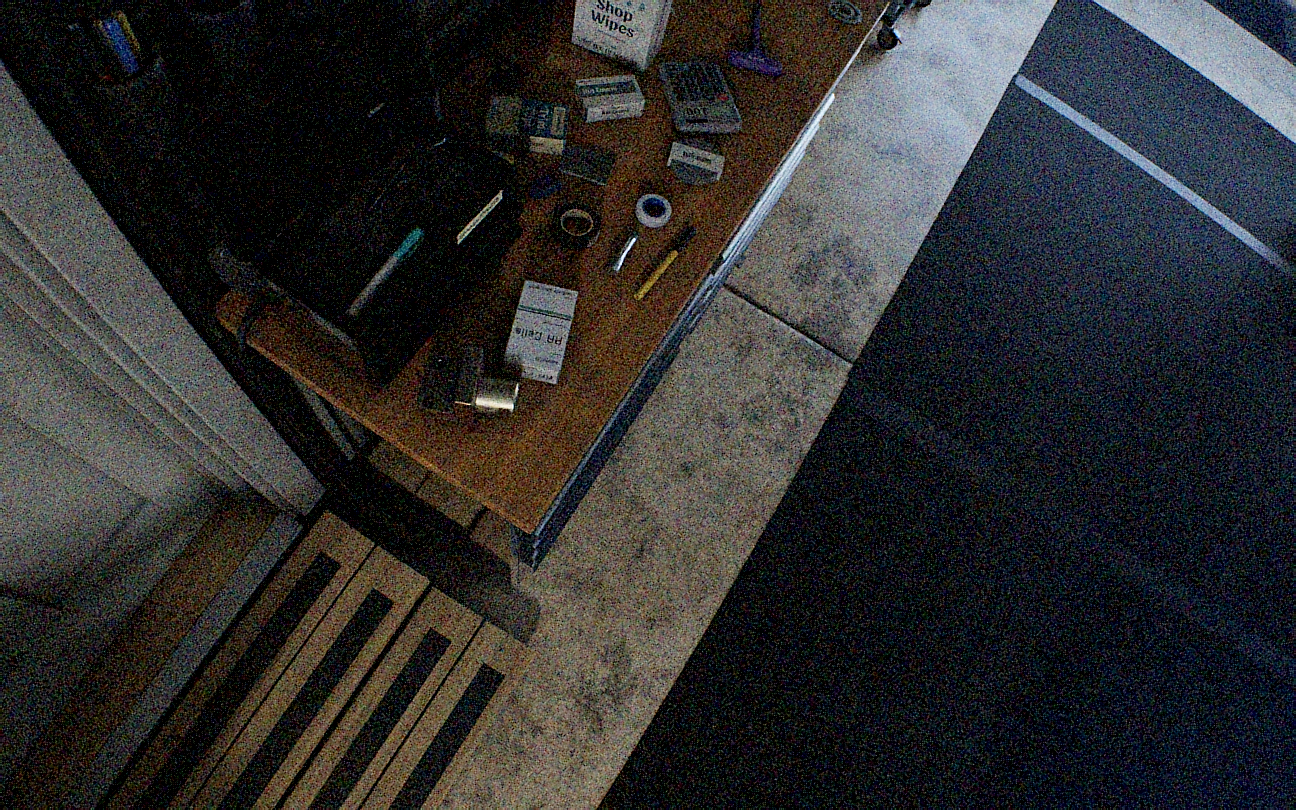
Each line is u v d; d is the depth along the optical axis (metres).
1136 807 1.668
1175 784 1.712
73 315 0.656
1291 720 1.855
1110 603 1.906
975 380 2.126
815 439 1.945
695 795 1.519
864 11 1.259
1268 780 1.760
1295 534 2.148
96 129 0.511
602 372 0.859
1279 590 2.041
